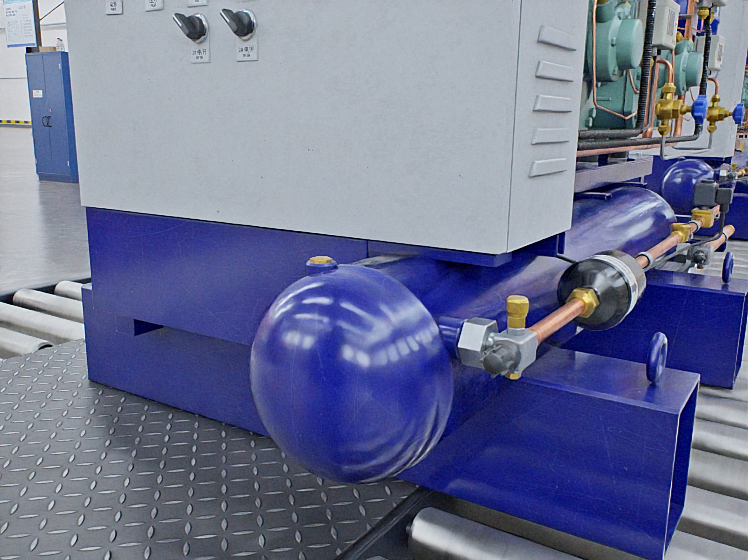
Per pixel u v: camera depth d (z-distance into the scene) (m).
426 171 0.661
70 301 1.674
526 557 0.722
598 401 0.708
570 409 0.725
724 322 1.160
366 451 0.564
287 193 0.756
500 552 0.733
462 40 0.619
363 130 0.690
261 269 0.803
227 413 1.006
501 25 0.598
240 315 0.834
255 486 0.848
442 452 0.820
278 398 0.586
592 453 0.721
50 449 0.936
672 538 0.748
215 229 0.831
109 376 1.141
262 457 0.921
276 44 0.728
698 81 1.330
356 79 0.684
